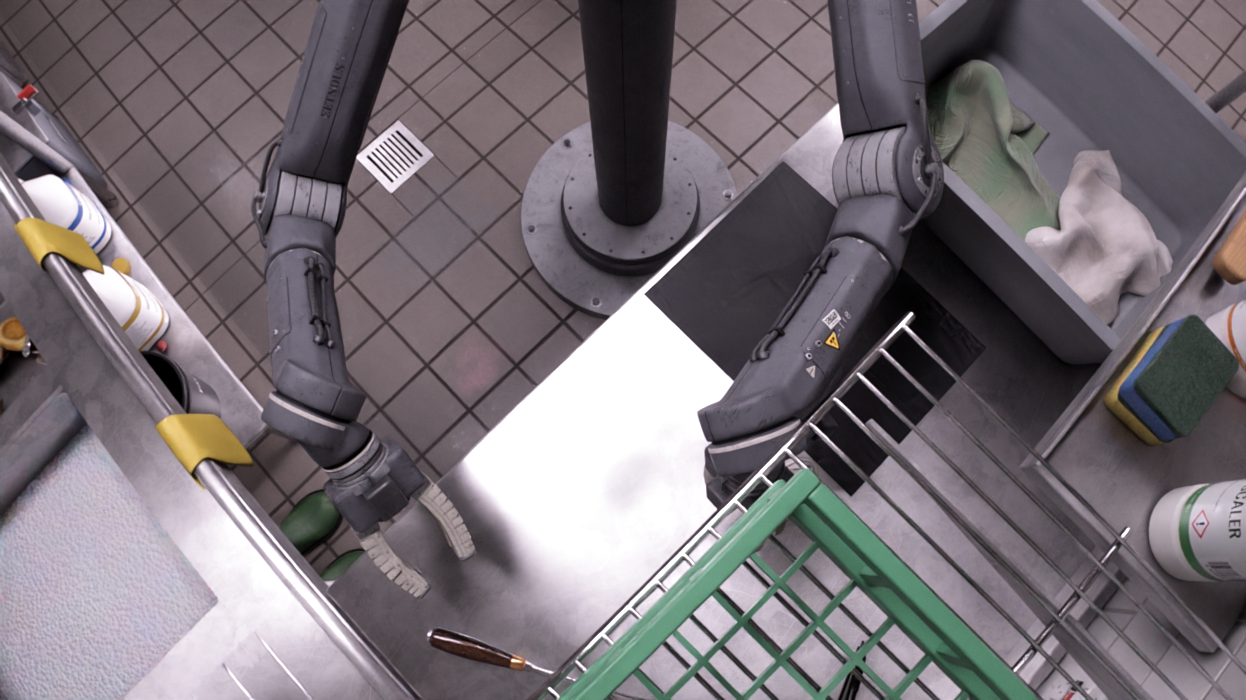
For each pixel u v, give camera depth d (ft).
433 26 7.289
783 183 3.769
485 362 6.598
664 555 3.403
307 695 3.250
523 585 3.372
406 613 3.342
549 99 7.122
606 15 3.801
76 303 3.566
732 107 7.113
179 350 5.816
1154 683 2.386
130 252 5.986
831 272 2.707
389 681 3.237
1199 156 3.385
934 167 2.821
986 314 3.641
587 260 6.570
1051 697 2.801
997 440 3.515
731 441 2.432
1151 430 2.211
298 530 6.071
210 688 3.257
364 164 6.980
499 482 3.465
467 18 7.308
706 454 2.816
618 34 3.929
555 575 3.382
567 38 7.259
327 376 2.609
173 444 3.413
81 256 3.853
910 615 1.648
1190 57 7.324
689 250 3.694
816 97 7.143
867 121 2.911
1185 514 2.067
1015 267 3.294
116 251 5.988
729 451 2.424
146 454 3.476
